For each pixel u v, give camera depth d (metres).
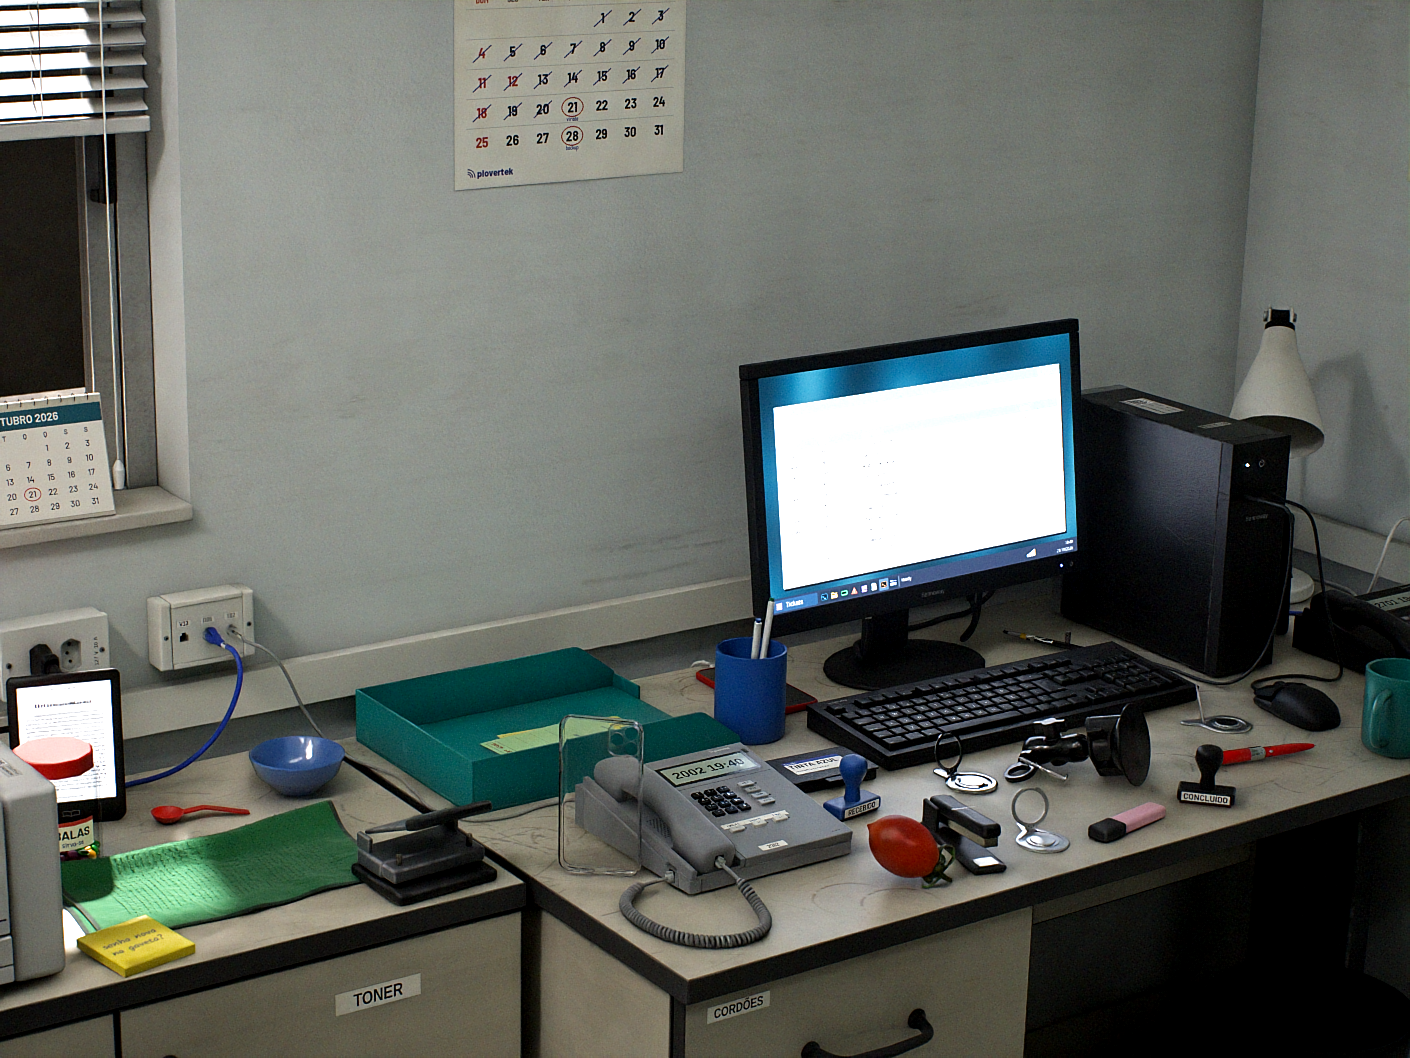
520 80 2.898
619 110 2.980
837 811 2.708
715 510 3.196
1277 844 3.573
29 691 2.614
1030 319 3.412
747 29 3.053
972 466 3.137
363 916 2.468
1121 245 3.472
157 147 2.737
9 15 2.599
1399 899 3.538
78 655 2.733
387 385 2.897
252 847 2.596
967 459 3.132
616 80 2.968
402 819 2.695
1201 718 3.031
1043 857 2.635
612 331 3.048
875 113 3.188
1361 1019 3.405
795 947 2.423
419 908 2.489
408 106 2.828
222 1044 2.401
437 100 2.846
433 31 2.824
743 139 3.087
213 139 2.710
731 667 2.898
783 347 3.195
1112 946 3.796
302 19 2.734
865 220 3.219
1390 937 3.560
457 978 2.534
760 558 2.960
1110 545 3.283
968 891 2.552
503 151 2.907
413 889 2.499
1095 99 3.384
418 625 2.994
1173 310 3.556
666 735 2.825
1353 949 3.498
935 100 3.236
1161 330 3.552
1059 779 2.821
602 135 2.975
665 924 2.465
